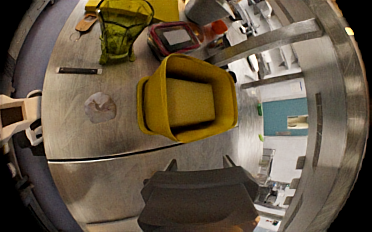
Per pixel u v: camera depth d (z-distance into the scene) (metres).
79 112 0.143
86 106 0.129
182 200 0.063
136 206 0.183
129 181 0.188
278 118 2.053
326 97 0.103
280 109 2.007
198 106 0.234
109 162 0.170
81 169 0.129
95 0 0.116
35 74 0.318
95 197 0.131
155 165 0.231
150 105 0.183
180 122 0.202
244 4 1.897
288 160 1.679
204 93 0.250
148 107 0.195
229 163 0.121
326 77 0.087
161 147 0.260
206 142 0.342
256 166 0.750
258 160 0.785
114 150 0.180
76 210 0.088
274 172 1.933
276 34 0.125
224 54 0.232
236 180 0.072
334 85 0.060
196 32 0.331
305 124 3.208
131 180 0.191
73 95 0.135
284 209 1.322
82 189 0.118
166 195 0.069
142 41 0.230
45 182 0.283
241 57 0.216
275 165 1.950
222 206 0.051
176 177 0.091
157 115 0.154
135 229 0.152
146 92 0.204
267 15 1.396
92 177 0.140
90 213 0.108
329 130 0.089
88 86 0.156
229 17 0.670
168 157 0.254
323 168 0.082
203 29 0.399
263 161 0.767
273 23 1.472
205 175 0.089
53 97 0.105
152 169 0.225
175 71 0.209
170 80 0.195
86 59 0.149
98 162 0.155
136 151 0.209
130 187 0.186
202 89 0.247
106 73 0.179
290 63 1.427
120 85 0.198
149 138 0.230
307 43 0.133
